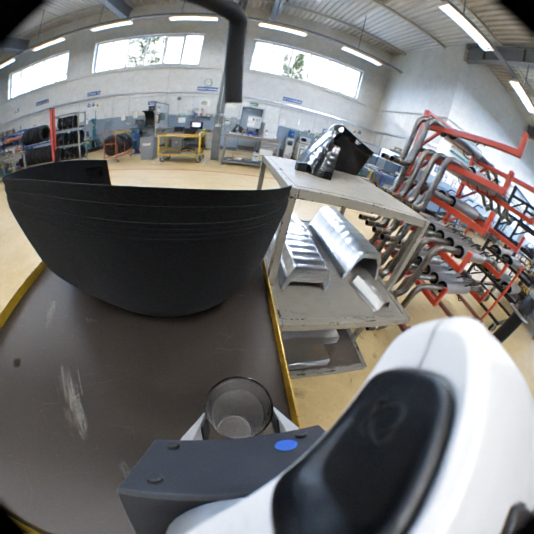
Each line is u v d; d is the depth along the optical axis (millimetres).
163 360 403
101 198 195
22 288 386
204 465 61
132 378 351
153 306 351
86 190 184
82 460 193
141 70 5328
